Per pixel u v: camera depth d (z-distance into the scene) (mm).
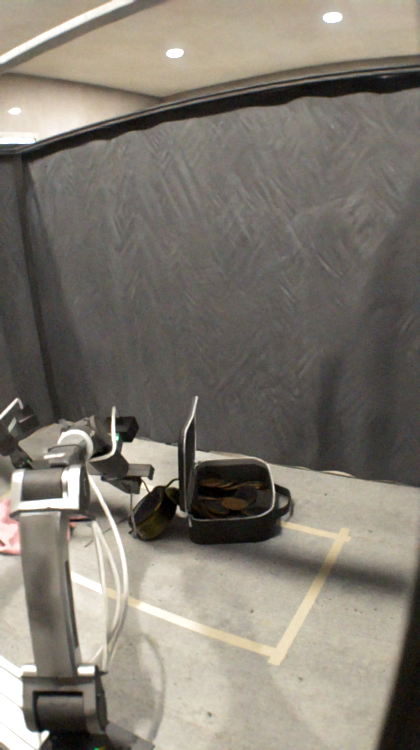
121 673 717
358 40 2278
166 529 1117
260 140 1107
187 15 1869
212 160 1190
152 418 1548
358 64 2679
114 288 1473
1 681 650
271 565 962
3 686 639
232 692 667
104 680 702
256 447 1394
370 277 1078
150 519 1037
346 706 612
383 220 1028
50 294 1640
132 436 969
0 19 1579
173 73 2809
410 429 1134
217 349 1361
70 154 1408
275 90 1052
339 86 975
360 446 1215
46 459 631
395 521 1045
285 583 905
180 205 1268
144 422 1593
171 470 1386
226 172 1181
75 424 846
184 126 1190
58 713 459
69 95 2670
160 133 1229
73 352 1650
